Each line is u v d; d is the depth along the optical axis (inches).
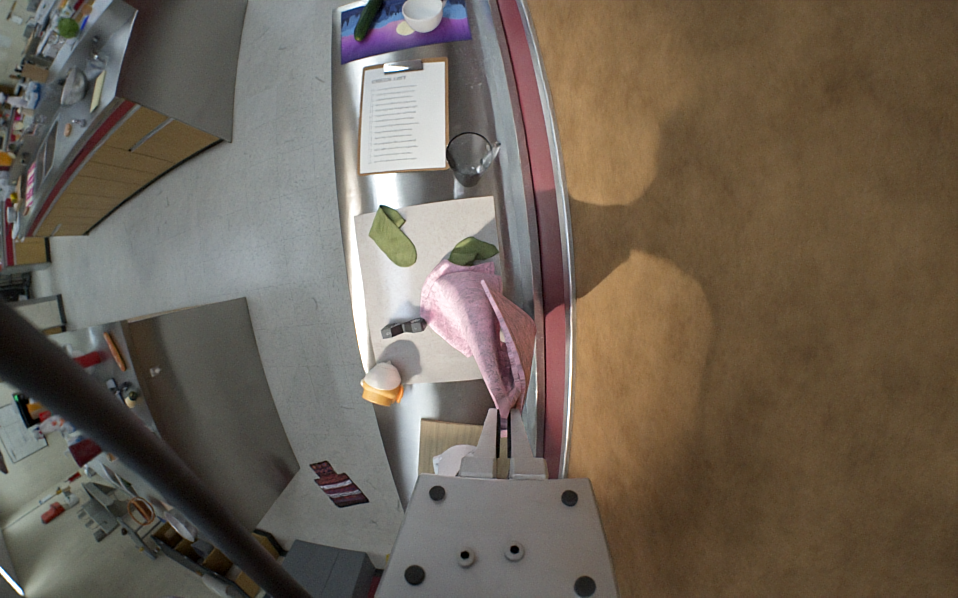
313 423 69.53
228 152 56.47
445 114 20.77
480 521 2.76
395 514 74.87
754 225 2.90
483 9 17.16
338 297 61.95
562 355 16.31
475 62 19.69
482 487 3.29
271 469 60.75
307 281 61.72
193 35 32.99
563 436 14.02
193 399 42.21
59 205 35.29
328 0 46.64
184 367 41.49
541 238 18.38
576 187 10.19
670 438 5.40
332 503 76.19
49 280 75.35
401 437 26.94
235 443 50.98
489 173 21.69
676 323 5.36
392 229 22.46
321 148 55.57
